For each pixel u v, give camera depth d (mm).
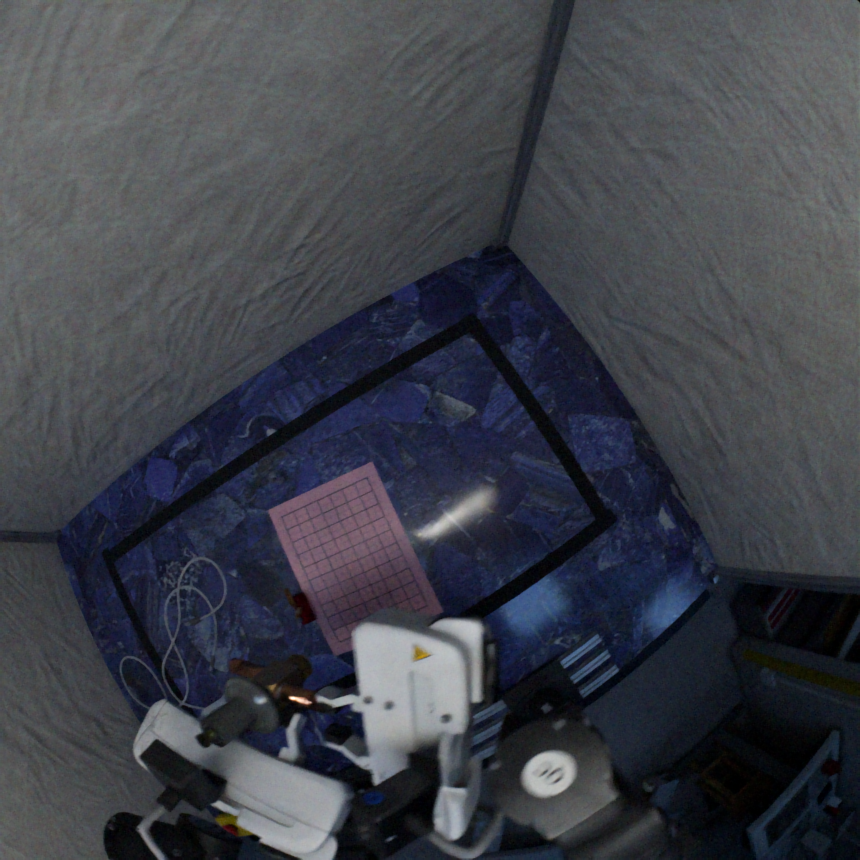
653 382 609
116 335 400
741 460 476
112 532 657
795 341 295
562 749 127
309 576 646
